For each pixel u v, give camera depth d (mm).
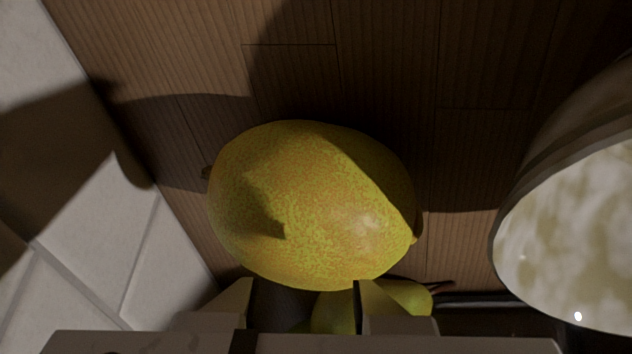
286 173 222
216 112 271
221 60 242
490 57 218
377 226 227
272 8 215
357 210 223
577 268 239
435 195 300
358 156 230
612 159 239
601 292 240
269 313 480
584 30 202
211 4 218
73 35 243
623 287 242
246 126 276
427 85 236
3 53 208
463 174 282
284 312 473
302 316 474
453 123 252
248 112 267
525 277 225
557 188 233
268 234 225
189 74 252
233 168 230
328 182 221
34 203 228
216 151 297
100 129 271
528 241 224
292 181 220
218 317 165
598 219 244
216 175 239
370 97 247
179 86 260
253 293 189
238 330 150
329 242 224
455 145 264
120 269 295
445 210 310
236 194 227
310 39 225
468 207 305
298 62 236
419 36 215
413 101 245
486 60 220
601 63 213
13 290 219
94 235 271
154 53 245
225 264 412
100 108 271
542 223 230
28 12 220
